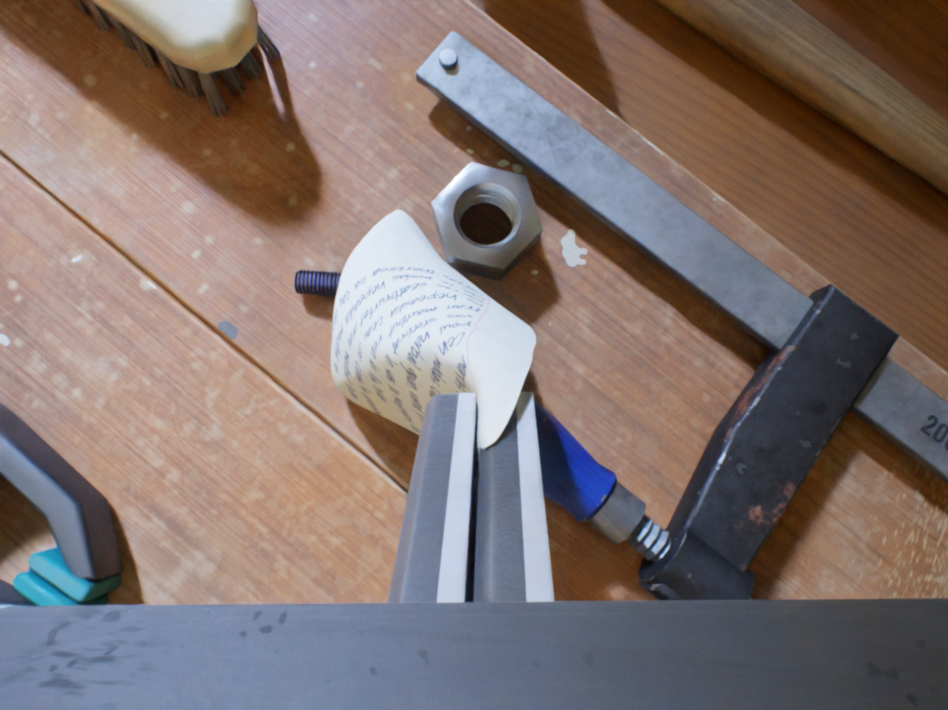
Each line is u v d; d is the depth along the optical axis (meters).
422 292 0.168
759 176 0.300
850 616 0.061
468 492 0.097
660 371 0.228
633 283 0.231
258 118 0.234
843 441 0.227
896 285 0.296
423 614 0.063
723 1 0.286
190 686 0.058
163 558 0.216
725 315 0.223
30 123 0.232
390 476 0.223
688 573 0.198
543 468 0.201
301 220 0.230
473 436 0.111
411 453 0.222
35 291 0.225
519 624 0.062
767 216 0.298
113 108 0.233
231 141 0.233
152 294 0.226
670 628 0.061
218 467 0.220
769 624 0.061
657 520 0.222
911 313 0.294
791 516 0.223
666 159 0.237
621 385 0.227
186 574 0.216
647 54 0.305
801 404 0.211
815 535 0.223
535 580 0.081
